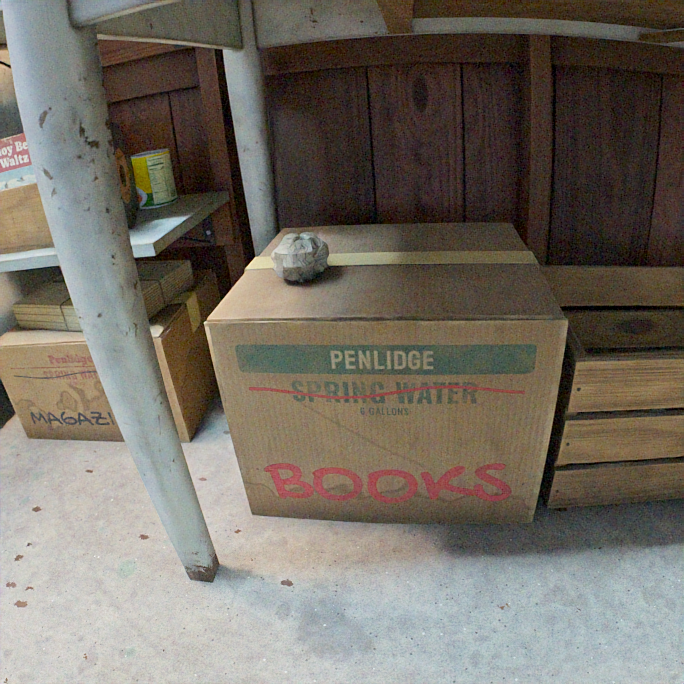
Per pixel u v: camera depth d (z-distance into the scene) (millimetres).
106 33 382
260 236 914
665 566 550
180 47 828
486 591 567
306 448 631
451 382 554
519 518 649
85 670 491
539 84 812
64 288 867
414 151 989
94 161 365
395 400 575
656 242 1008
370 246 739
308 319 546
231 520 705
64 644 520
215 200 915
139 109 999
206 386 961
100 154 372
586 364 541
